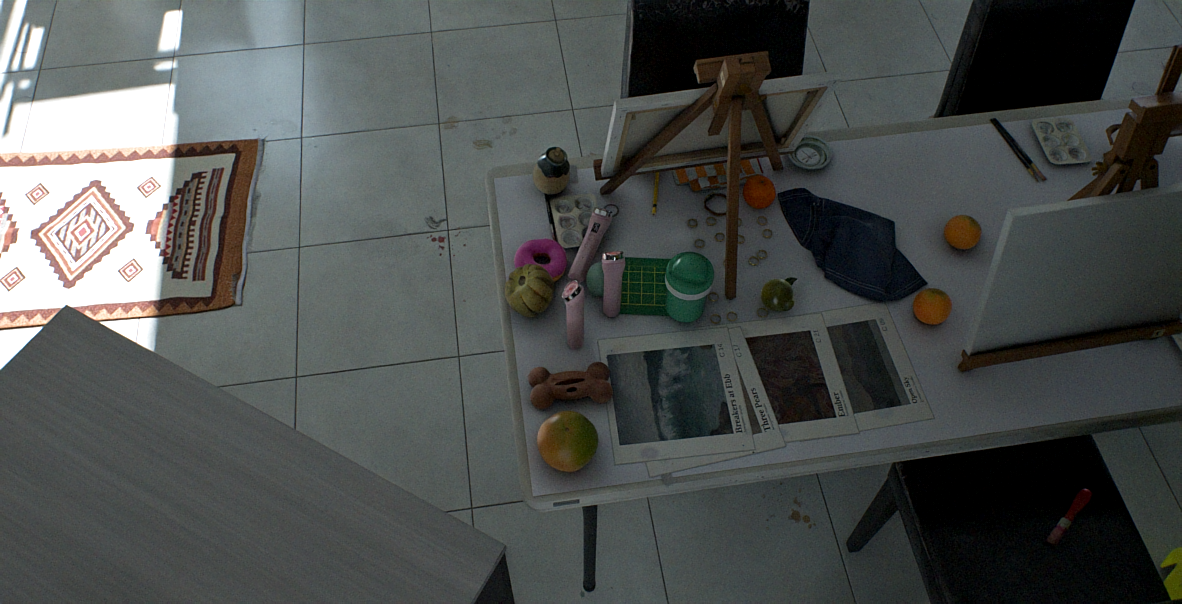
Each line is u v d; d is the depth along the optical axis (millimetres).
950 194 1987
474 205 2922
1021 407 1714
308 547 1430
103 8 3404
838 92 3206
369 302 2722
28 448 1514
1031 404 1717
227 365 2604
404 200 2930
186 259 2795
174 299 2716
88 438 1525
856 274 1855
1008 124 2101
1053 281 1603
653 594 2271
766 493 2414
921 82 3235
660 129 1785
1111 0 2289
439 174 2989
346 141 3062
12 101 3146
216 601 1384
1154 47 3342
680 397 1718
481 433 2499
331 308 2709
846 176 2012
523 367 1750
